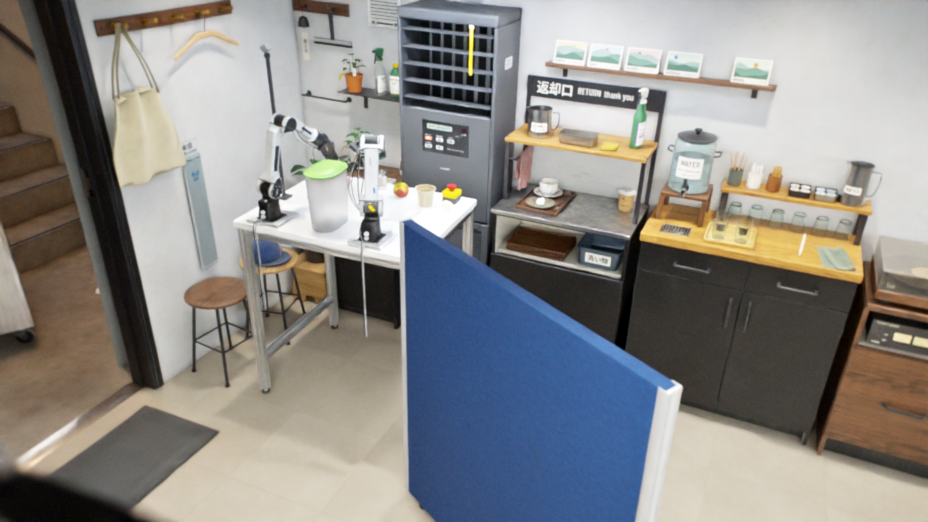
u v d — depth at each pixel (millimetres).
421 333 2443
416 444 2716
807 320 2997
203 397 3431
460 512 2568
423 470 2727
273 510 2833
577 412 1863
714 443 3257
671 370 3357
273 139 2918
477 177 3441
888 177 3014
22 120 5050
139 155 2985
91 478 2955
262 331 3319
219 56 3393
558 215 3316
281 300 3738
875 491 3041
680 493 2980
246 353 3755
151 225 3229
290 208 3176
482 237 3555
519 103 3518
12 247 4340
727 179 3202
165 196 3267
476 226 3533
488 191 3450
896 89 2873
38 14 2720
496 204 3411
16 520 295
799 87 3002
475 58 3404
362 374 3619
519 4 3317
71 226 4665
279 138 2937
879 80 2882
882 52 2839
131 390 3459
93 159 2946
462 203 3295
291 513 2822
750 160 3200
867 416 3030
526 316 1927
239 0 3440
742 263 3002
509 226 3605
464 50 3263
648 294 3236
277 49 3757
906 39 2793
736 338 3157
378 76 3651
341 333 3944
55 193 4818
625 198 3340
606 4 3165
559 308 3448
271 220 3010
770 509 2925
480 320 2119
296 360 3711
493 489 2331
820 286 2916
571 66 3264
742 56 3037
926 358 2860
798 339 3047
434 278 2271
